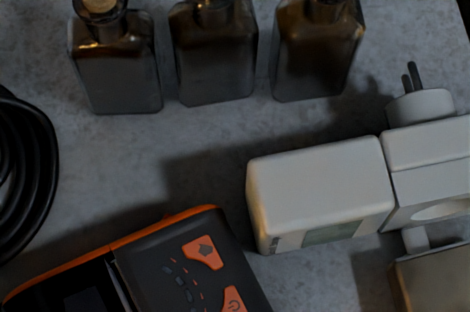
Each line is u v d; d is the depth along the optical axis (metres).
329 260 0.513
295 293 0.508
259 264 0.512
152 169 0.526
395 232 0.518
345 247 0.515
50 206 0.514
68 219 0.517
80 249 0.513
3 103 0.517
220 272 0.470
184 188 0.523
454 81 0.544
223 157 0.529
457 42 0.551
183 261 0.469
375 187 0.461
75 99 0.537
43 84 0.540
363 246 0.516
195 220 0.476
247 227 0.518
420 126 0.471
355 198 0.459
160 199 0.521
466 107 0.540
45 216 0.512
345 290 0.509
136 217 0.518
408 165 0.465
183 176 0.525
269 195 0.459
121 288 0.466
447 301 0.478
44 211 0.512
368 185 0.461
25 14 0.552
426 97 0.489
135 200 0.521
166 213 0.519
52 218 0.517
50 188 0.515
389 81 0.543
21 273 0.508
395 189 0.461
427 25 0.554
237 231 0.517
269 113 0.537
